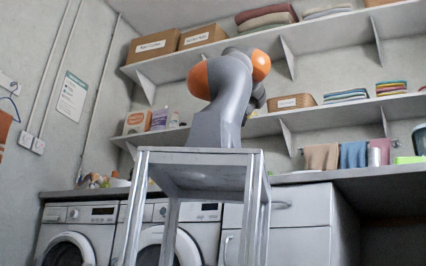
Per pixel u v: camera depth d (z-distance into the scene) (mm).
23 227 2362
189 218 1922
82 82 2914
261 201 1530
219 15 3220
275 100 2437
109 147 3097
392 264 1976
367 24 2378
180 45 2952
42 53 2617
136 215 1224
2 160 2289
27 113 2478
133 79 3245
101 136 3035
